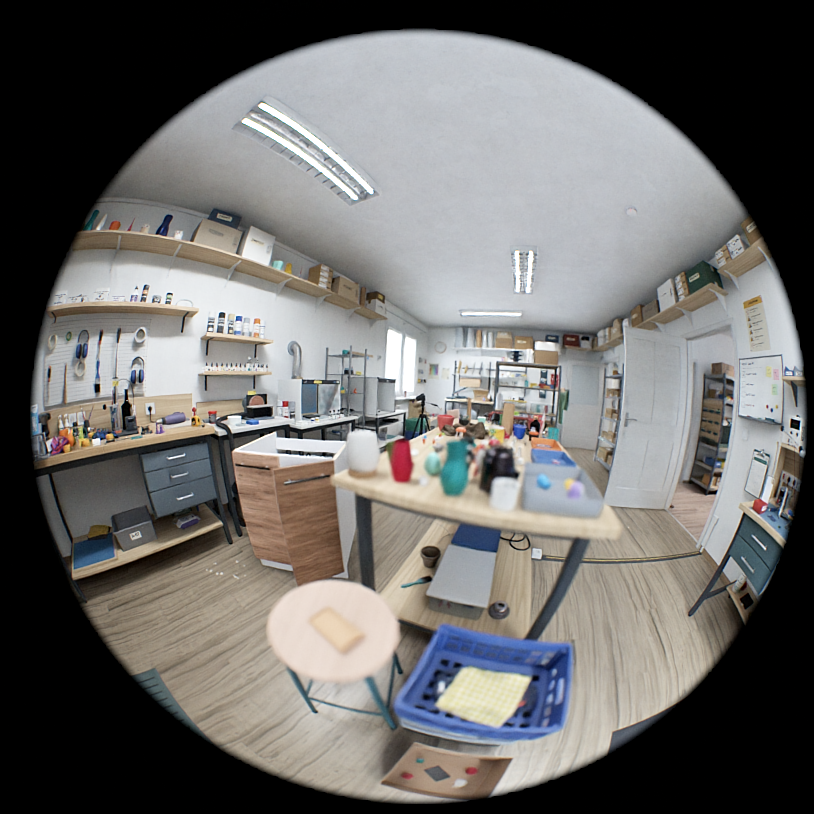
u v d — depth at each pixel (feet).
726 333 4.548
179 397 4.051
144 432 2.427
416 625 2.484
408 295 12.087
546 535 1.672
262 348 6.491
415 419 16.132
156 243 1.981
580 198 3.144
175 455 2.952
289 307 7.170
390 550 5.099
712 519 2.512
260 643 1.952
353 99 1.202
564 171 2.492
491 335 17.097
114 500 2.016
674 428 5.251
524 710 0.774
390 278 9.864
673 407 5.262
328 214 4.903
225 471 4.240
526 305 11.702
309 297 7.921
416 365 18.176
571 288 8.336
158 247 2.156
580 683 1.259
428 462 2.399
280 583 3.441
